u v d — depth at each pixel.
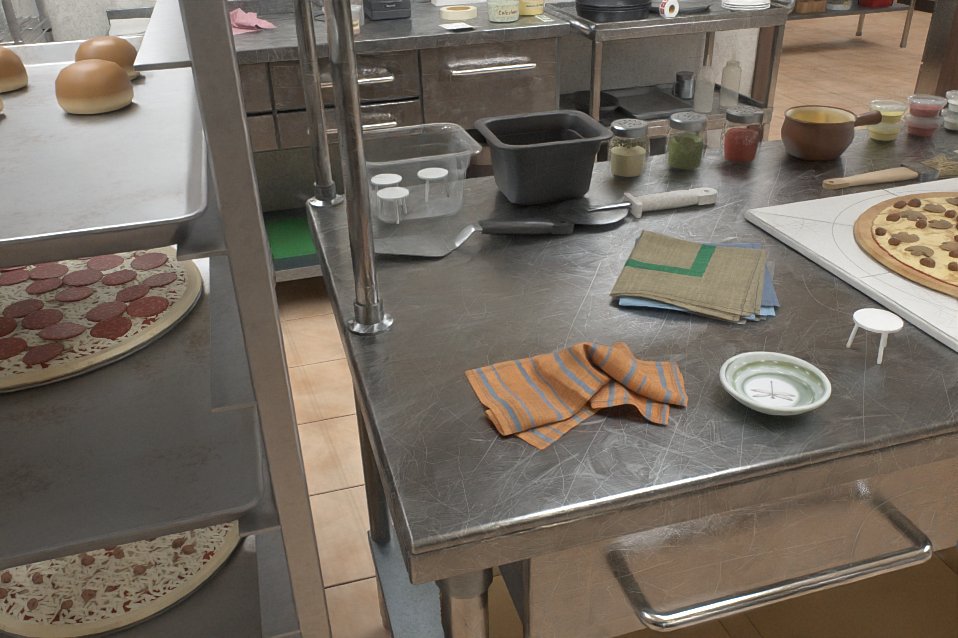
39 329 0.872
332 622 1.677
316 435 2.225
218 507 0.641
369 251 0.851
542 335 0.872
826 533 0.761
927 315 0.860
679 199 1.160
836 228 1.062
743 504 0.694
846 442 0.702
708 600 0.694
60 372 0.801
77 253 0.496
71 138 0.728
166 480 0.671
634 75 3.287
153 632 0.962
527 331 0.881
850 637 1.217
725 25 2.751
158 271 0.988
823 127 1.288
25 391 0.792
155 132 0.737
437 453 0.705
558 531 0.648
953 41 3.734
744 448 0.698
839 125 1.284
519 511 0.639
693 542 0.715
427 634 1.340
